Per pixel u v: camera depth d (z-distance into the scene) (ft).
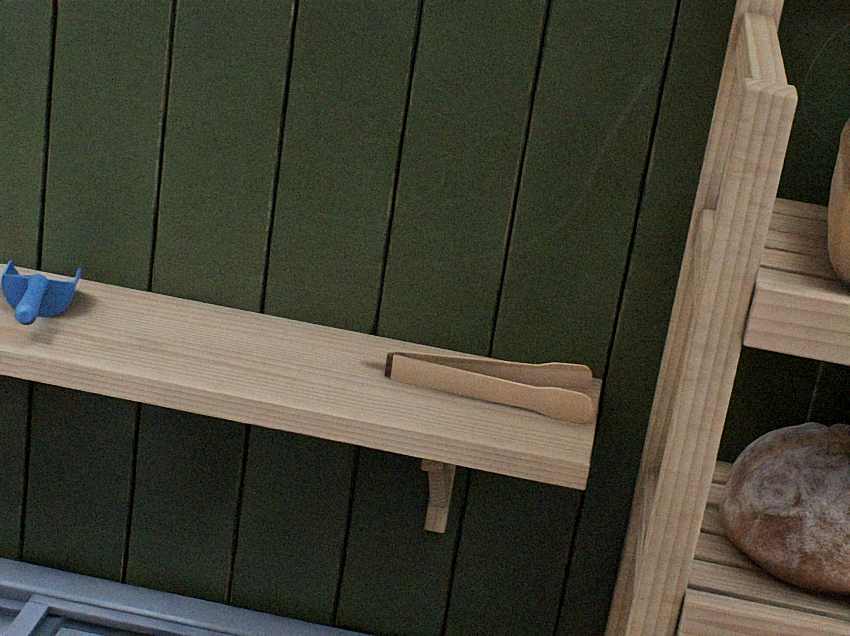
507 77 5.525
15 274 5.761
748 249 4.381
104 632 6.190
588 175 5.596
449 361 5.597
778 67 4.508
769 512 4.976
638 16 5.395
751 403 5.713
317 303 5.896
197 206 5.839
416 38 5.566
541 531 6.067
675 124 5.495
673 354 5.608
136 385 5.334
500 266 5.751
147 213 5.876
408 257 5.788
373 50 5.561
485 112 5.575
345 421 5.268
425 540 6.149
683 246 5.630
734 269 4.405
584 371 5.647
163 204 5.856
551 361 5.840
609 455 5.927
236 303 5.942
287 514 6.198
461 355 5.839
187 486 6.220
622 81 5.473
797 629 4.702
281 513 6.200
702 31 5.381
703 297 4.444
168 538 6.307
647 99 5.481
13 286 5.589
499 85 5.538
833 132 5.362
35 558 6.424
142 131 5.776
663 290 5.693
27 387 6.180
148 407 6.133
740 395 5.709
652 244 5.644
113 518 6.313
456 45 5.514
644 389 5.824
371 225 5.768
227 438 6.128
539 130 5.569
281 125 5.705
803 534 4.903
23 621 6.020
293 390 5.386
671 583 4.741
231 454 6.148
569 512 6.025
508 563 6.131
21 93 5.794
